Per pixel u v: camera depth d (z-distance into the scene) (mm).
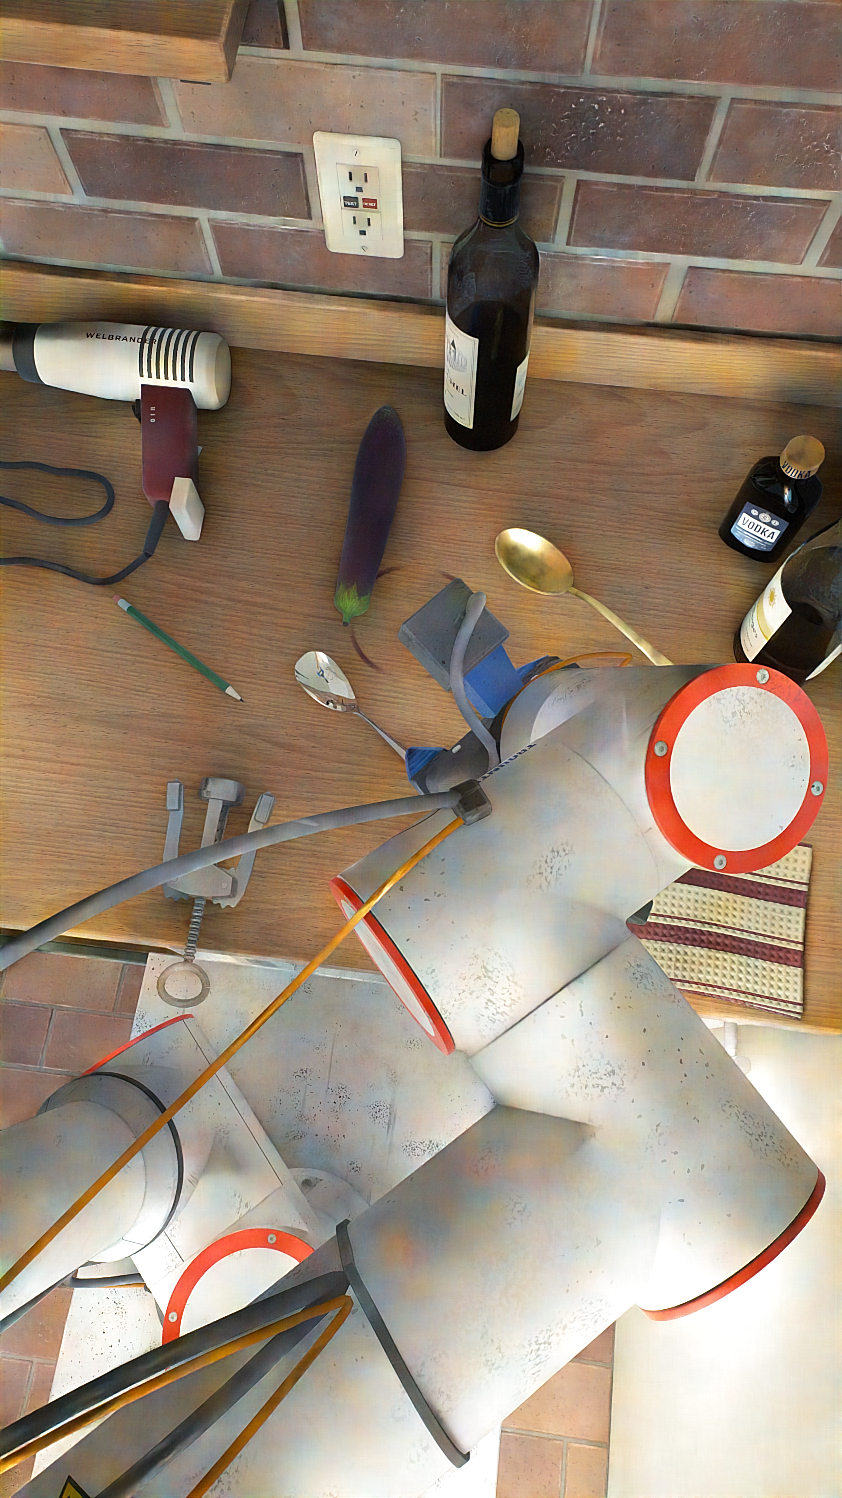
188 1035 707
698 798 355
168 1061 682
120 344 913
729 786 359
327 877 823
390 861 353
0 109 795
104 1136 594
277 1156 700
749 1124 323
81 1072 1631
